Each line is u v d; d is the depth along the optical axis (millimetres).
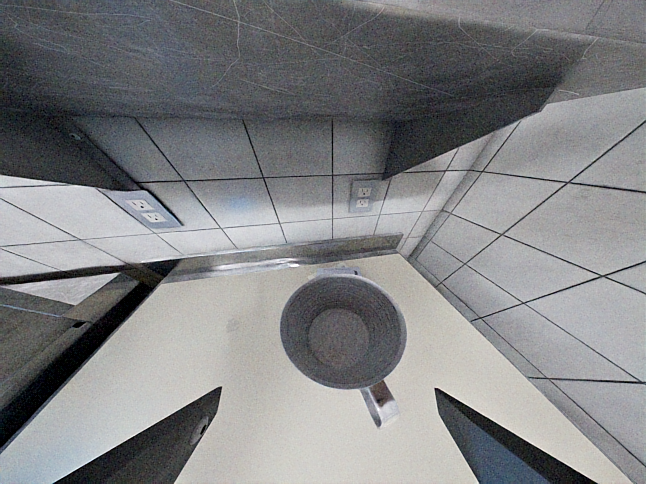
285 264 455
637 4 58
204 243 424
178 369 239
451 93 128
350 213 439
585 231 250
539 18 57
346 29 57
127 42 63
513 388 217
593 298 254
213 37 61
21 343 217
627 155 208
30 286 310
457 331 285
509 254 351
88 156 238
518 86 114
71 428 189
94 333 287
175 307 331
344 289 267
